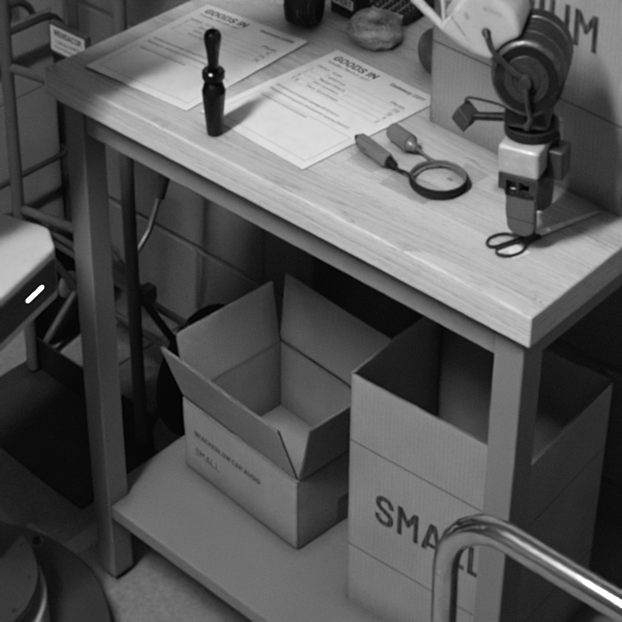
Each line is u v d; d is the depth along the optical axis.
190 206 3.308
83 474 3.077
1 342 2.299
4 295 2.283
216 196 2.242
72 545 2.923
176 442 2.903
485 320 1.917
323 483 2.653
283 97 2.301
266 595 2.588
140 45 2.443
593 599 1.453
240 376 2.871
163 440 3.173
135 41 2.454
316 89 2.322
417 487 2.367
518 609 2.340
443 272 1.940
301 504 2.630
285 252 3.144
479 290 1.908
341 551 2.673
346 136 2.207
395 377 2.479
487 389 2.533
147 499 2.777
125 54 2.417
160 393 3.053
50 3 3.404
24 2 3.314
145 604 2.803
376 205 2.063
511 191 1.933
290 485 2.617
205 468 2.806
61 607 2.724
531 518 2.264
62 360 3.274
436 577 1.611
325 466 2.640
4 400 3.263
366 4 2.511
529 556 1.496
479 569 2.121
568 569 1.473
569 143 1.920
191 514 2.746
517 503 2.049
